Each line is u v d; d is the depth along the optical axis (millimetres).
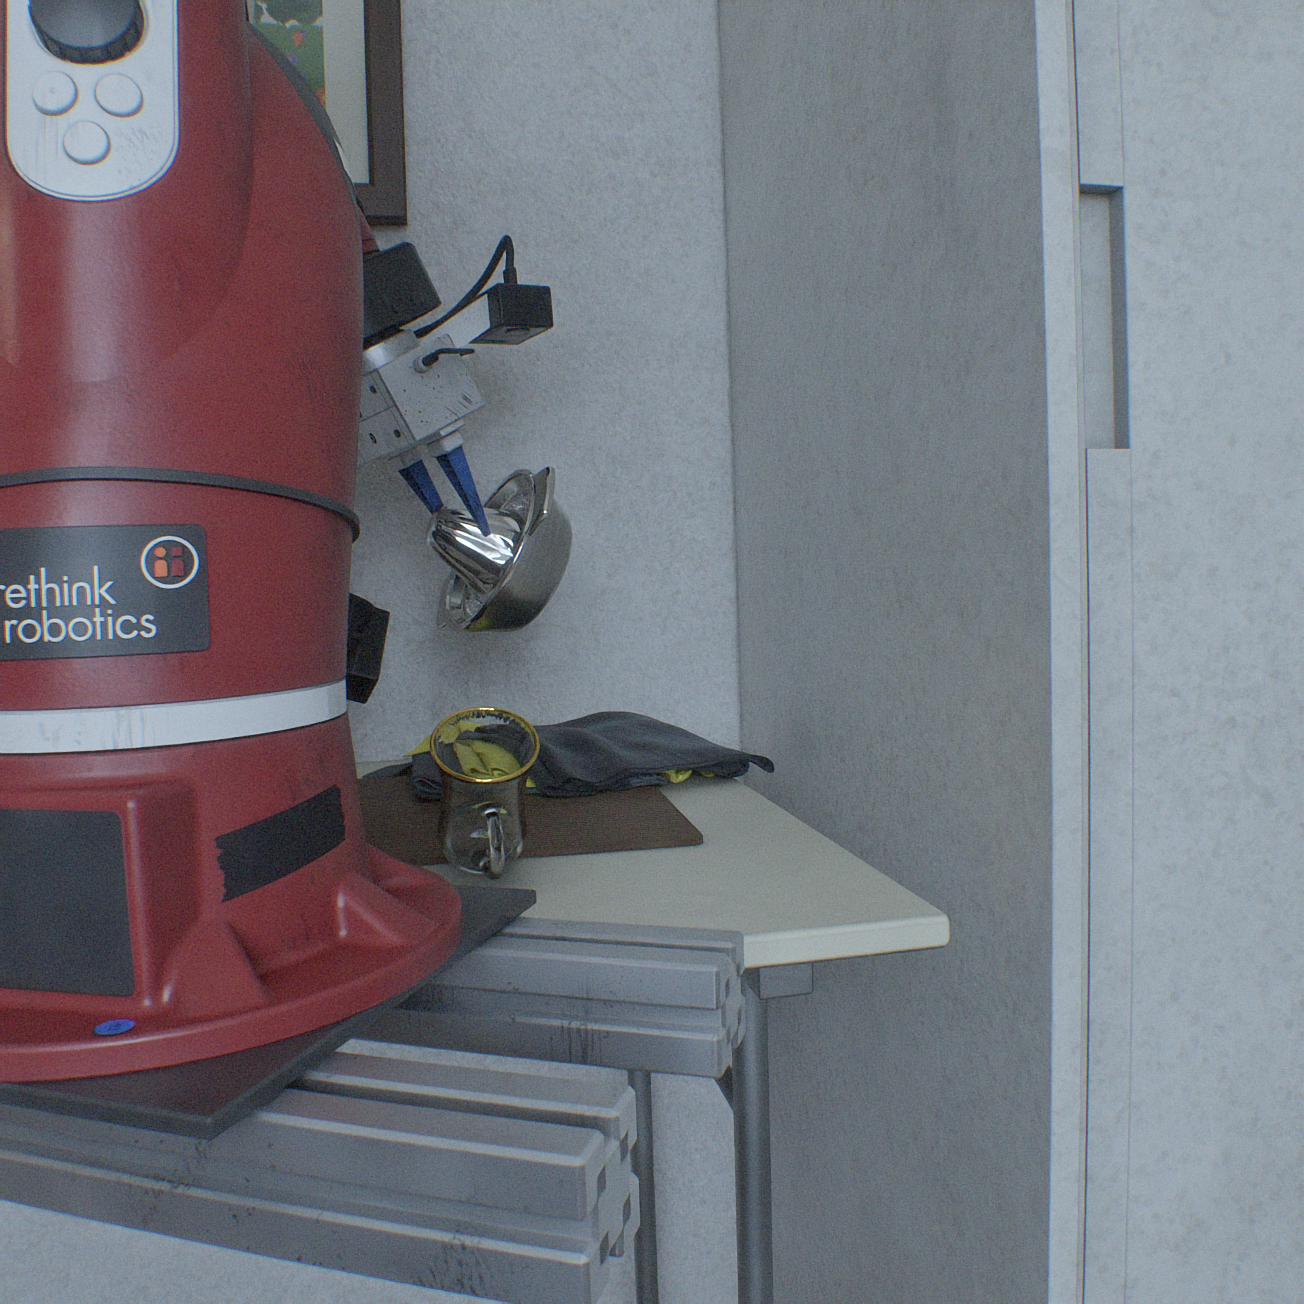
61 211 320
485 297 856
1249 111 601
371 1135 268
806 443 909
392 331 810
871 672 797
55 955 308
